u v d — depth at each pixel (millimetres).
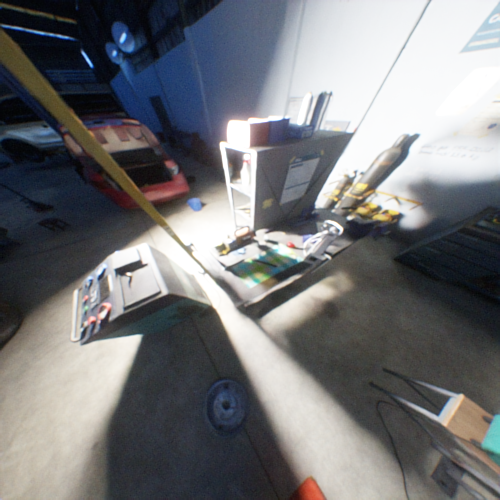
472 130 1261
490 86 1106
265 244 1189
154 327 1101
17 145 4887
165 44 3983
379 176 1825
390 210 2021
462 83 1178
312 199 1458
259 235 1270
